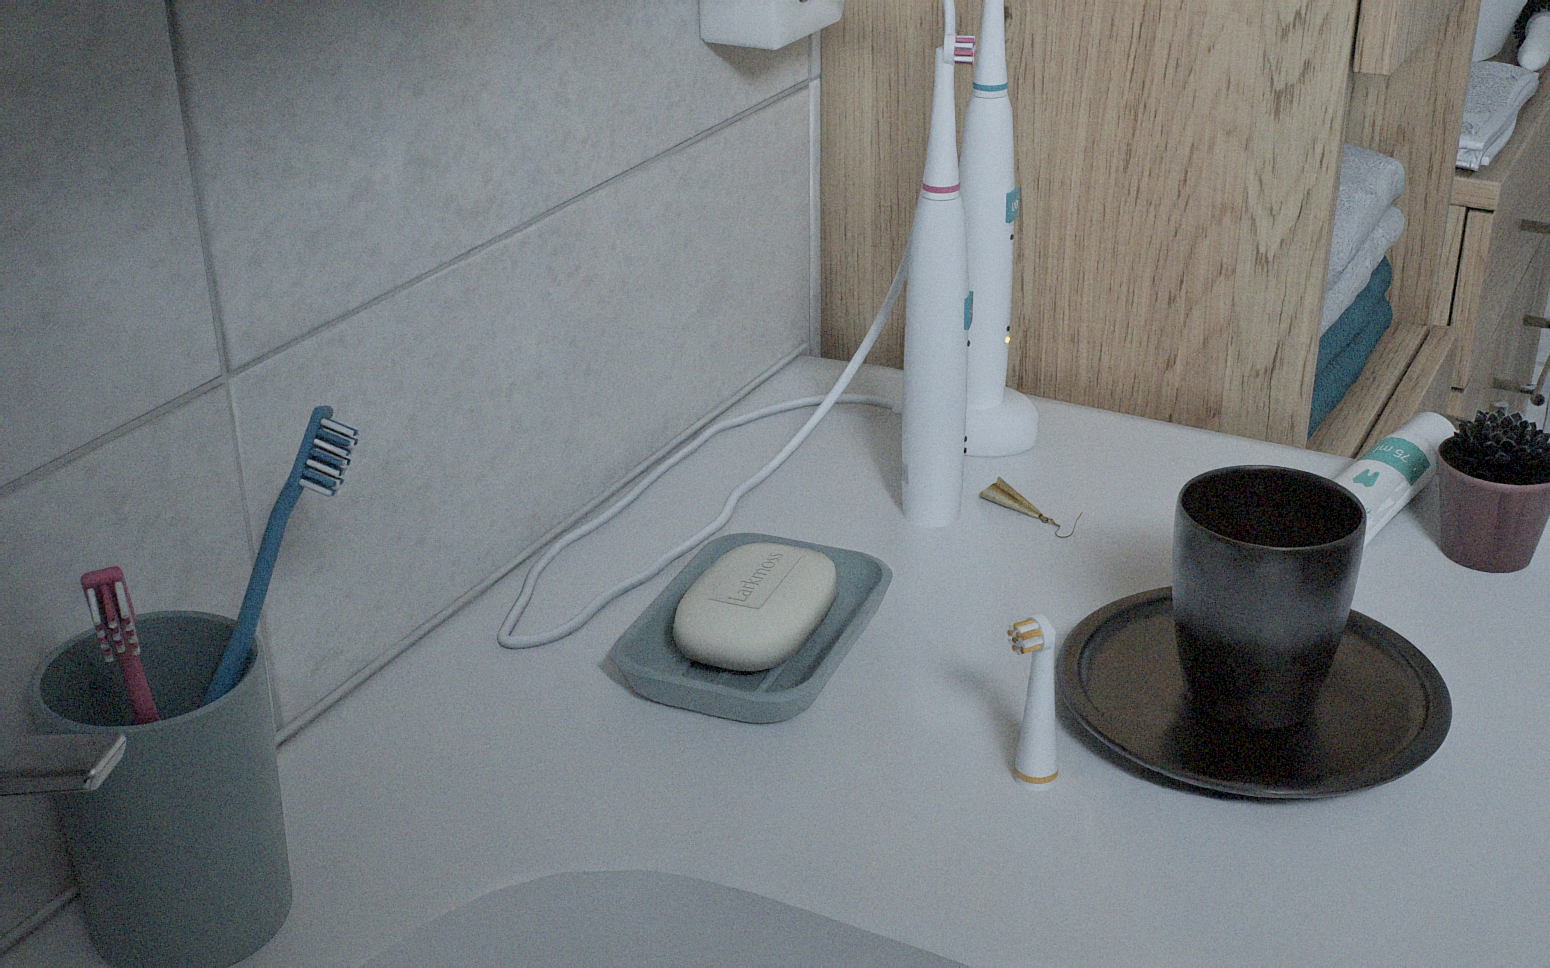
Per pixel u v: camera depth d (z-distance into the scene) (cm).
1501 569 83.9
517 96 79.0
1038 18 96.0
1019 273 102.3
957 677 76.9
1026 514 89.6
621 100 86.2
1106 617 77.6
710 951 66.8
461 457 80.7
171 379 64.7
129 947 60.6
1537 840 66.9
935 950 62.6
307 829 68.4
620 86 85.8
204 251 65.0
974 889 64.9
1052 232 100.4
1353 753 69.9
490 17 76.2
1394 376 123.5
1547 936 62.4
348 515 74.7
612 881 66.8
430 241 75.8
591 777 71.1
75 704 61.5
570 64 82.0
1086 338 101.9
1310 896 64.3
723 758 72.0
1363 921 63.1
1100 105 96.3
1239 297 96.8
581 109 83.4
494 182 78.8
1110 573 84.5
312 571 73.4
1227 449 95.7
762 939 65.8
